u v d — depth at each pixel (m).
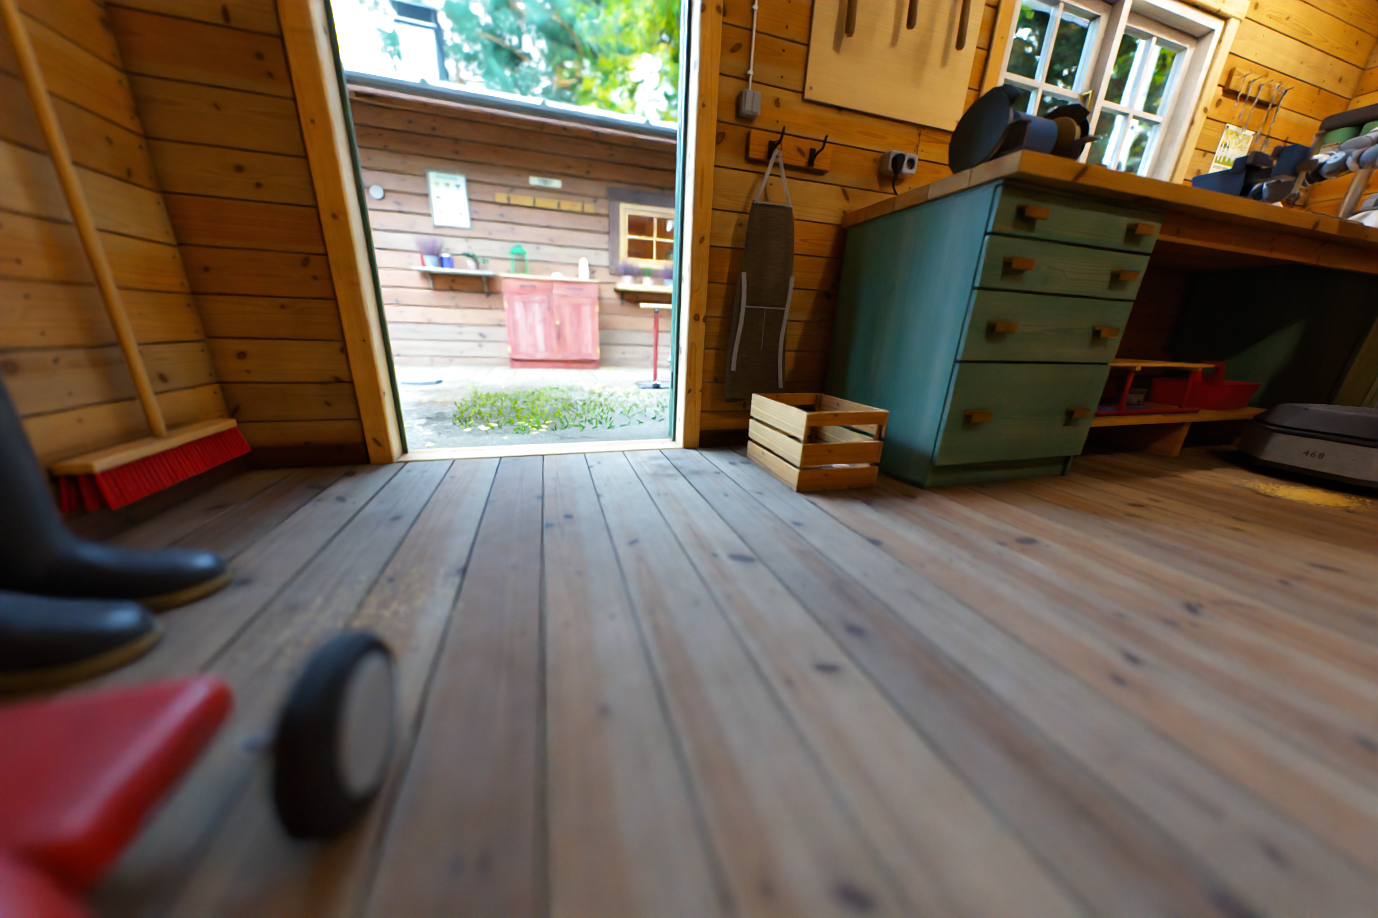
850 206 1.560
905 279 1.316
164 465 0.920
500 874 0.357
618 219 4.427
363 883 0.350
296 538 0.883
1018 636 0.668
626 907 0.340
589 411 2.244
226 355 1.170
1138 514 1.170
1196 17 1.742
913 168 1.538
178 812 0.393
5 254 0.726
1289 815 0.424
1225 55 1.825
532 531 0.949
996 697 0.555
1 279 0.719
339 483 1.182
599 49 12.200
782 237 1.446
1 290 0.718
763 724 0.503
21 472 0.580
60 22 0.834
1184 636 0.682
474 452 1.489
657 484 1.263
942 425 1.224
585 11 11.867
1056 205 1.093
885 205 1.362
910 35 1.423
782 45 1.333
